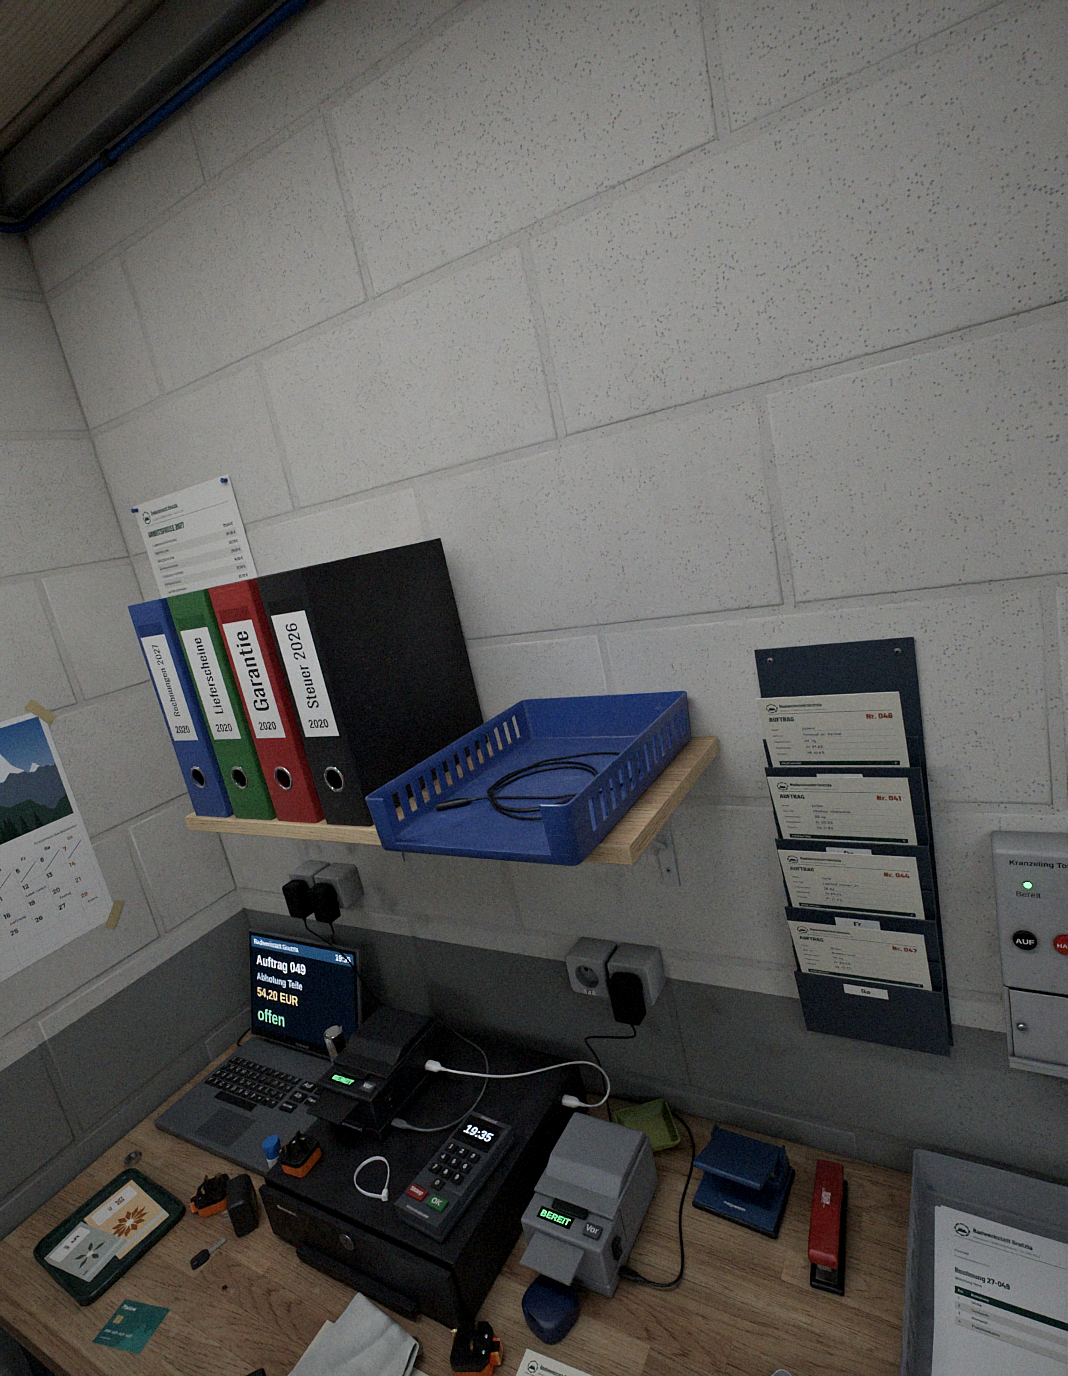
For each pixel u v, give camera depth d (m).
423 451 1.046
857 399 0.758
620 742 0.985
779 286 0.764
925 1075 0.939
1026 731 0.769
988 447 0.714
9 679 1.274
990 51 0.634
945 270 0.691
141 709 1.469
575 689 1.035
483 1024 1.344
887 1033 0.917
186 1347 0.969
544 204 0.860
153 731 1.487
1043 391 0.681
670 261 0.809
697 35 0.736
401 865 1.328
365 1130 1.110
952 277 0.690
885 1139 0.997
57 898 1.315
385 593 0.944
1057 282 0.654
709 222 0.779
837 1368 0.798
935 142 0.669
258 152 1.040
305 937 1.549
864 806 0.815
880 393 0.746
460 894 1.273
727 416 0.828
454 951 1.324
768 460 0.821
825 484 0.797
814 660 0.854
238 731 0.962
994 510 0.727
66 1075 1.311
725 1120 1.125
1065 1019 0.785
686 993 1.092
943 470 0.739
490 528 1.028
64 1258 1.138
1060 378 0.672
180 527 1.359
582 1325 0.891
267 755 0.946
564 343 0.897
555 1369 0.852
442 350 0.984
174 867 1.506
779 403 0.796
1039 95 0.627
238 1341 0.962
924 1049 0.902
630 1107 1.165
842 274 0.733
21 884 1.269
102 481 1.432
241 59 1.008
